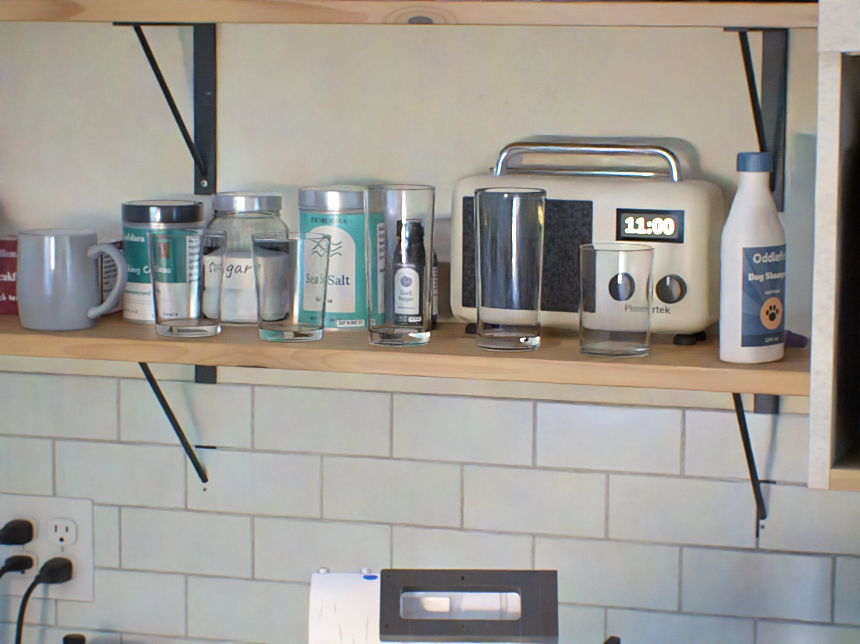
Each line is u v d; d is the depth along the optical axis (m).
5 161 2.705
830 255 2.052
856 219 2.158
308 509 2.639
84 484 2.712
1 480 2.741
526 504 2.568
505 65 2.530
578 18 2.255
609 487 2.541
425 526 2.605
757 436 2.489
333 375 2.622
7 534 2.688
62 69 2.673
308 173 2.605
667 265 2.388
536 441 2.558
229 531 2.669
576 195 2.413
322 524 2.637
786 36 2.437
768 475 2.491
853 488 2.069
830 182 2.045
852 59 2.086
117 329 2.494
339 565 2.636
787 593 2.499
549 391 2.555
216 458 2.663
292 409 2.632
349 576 1.253
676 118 2.485
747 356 2.271
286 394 2.632
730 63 2.463
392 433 2.604
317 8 2.326
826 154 2.044
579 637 2.568
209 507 2.672
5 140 2.702
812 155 2.449
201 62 2.618
